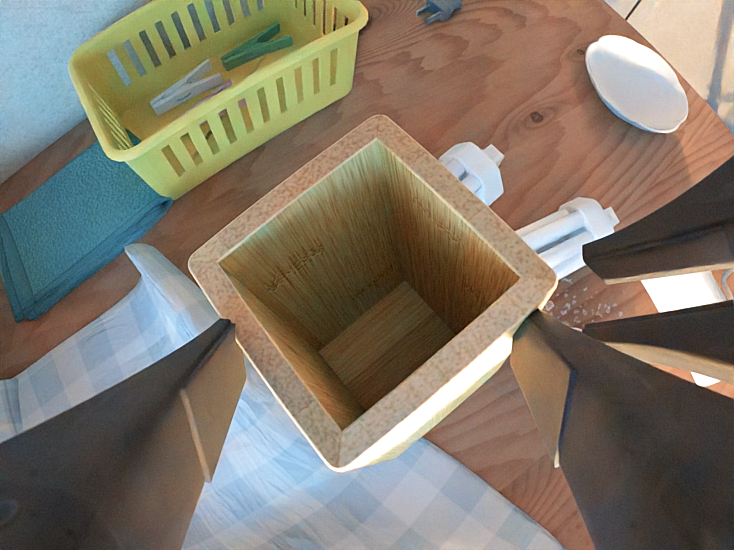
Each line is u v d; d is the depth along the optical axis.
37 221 0.316
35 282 0.302
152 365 0.083
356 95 0.369
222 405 0.095
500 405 0.305
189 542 0.259
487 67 0.382
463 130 0.362
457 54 0.385
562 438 0.080
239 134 0.316
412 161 0.117
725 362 0.069
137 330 0.308
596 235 0.293
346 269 0.169
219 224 0.335
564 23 0.406
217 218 0.336
